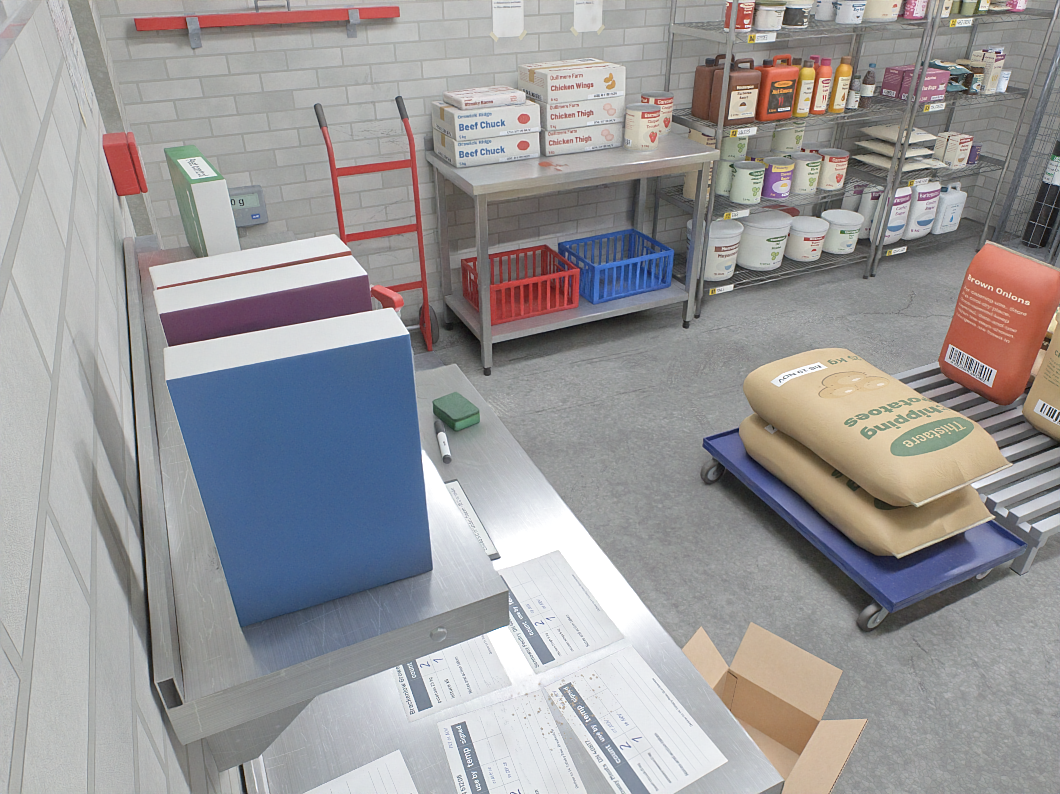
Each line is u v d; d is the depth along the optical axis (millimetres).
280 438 505
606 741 998
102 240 911
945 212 4567
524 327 3538
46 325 469
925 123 4783
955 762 1936
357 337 499
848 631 2290
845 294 4309
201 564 627
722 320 4039
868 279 4484
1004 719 2039
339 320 520
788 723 1918
